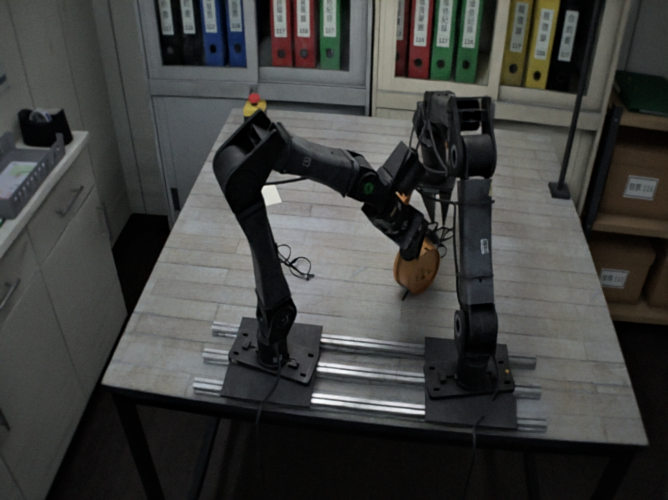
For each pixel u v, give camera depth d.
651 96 1.993
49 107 2.085
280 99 2.006
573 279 1.358
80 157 1.914
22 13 1.856
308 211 1.537
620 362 1.169
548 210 1.563
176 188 2.279
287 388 1.086
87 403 2.144
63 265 1.847
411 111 1.979
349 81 1.966
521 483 1.952
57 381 1.837
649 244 2.305
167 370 1.143
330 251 1.419
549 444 1.045
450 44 1.934
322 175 0.940
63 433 1.884
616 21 1.729
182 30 2.012
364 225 1.496
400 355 1.176
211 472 1.974
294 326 1.201
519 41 1.919
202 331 1.222
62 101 2.174
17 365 1.602
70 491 1.887
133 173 2.790
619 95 2.008
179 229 1.475
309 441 2.078
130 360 1.158
